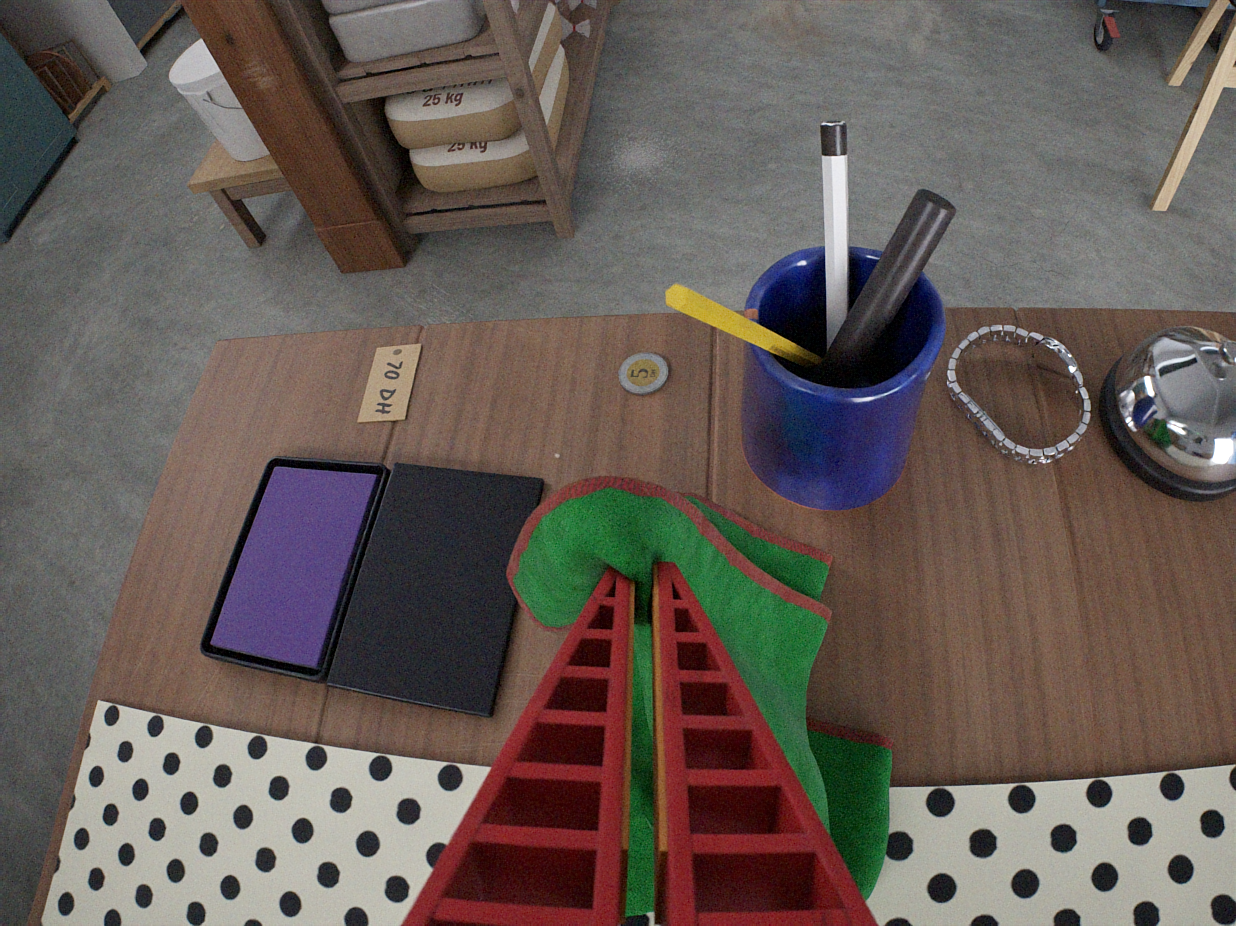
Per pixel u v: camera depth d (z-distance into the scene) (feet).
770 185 5.668
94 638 4.518
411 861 0.881
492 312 5.415
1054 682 0.880
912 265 0.835
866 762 0.849
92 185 7.800
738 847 0.309
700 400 1.189
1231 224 4.829
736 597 0.768
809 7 7.033
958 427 1.092
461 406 1.258
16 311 6.765
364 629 1.040
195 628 1.116
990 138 5.632
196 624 1.120
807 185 5.611
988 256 4.991
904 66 6.287
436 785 0.930
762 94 6.313
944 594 0.967
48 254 7.205
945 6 6.785
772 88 6.342
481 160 5.321
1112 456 1.023
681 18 7.225
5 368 6.288
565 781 0.350
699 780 0.353
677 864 0.298
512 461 1.185
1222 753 0.782
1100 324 1.144
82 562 4.871
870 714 0.905
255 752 0.985
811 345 1.089
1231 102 5.560
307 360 1.378
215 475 1.272
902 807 0.830
